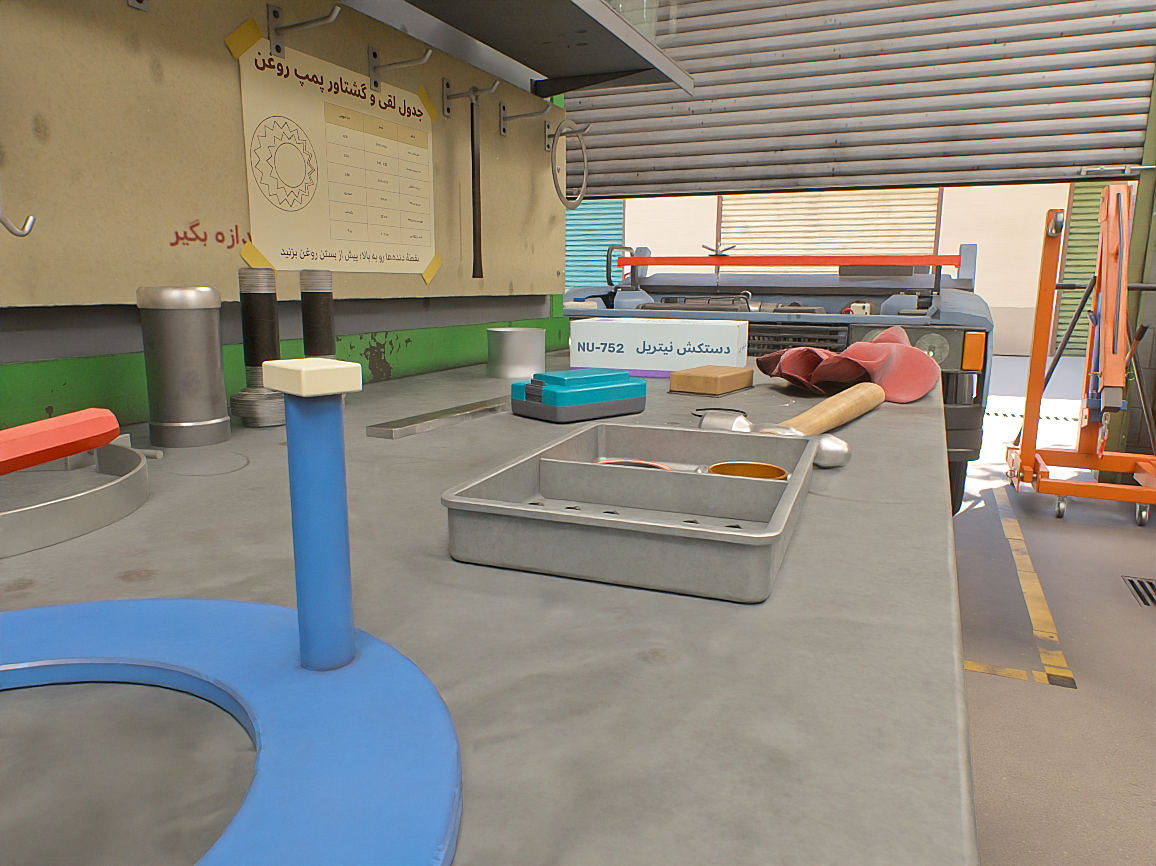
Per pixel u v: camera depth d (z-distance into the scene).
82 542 0.366
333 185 0.830
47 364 0.595
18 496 0.442
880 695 0.236
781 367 0.880
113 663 0.237
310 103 0.790
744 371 0.899
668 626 0.282
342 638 0.233
